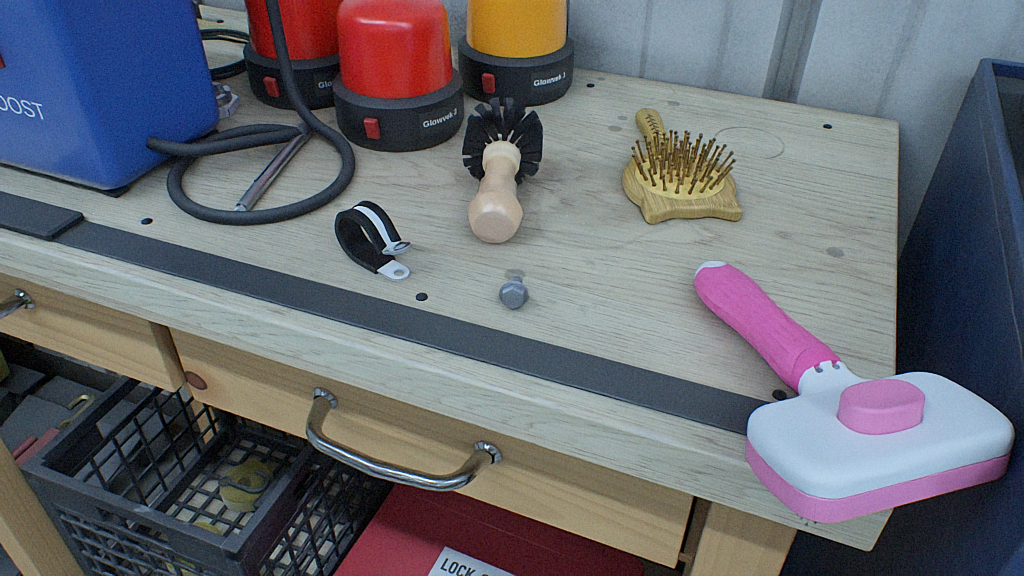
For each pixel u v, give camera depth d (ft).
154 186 1.906
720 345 1.471
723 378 1.400
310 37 2.150
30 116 1.761
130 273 1.626
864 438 1.100
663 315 1.539
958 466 1.089
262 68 2.189
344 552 3.802
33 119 1.763
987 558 1.128
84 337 2.075
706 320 1.528
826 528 1.261
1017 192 1.489
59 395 4.932
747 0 2.230
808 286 1.620
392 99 1.978
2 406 5.253
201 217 1.772
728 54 2.340
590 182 1.948
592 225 1.793
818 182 1.963
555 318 1.527
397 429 1.764
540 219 1.810
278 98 2.229
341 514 3.678
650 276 1.640
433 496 3.773
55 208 1.773
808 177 1.982
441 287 1.601
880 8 2.111
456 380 1.403
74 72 1.650
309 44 2.159
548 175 1.973
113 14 1.694
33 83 1.689
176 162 1.931
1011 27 2.028
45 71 1.651
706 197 1.828
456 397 1.432
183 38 1.898
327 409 1.762
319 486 3.387
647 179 1.865
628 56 2.464
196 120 2.007
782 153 2.083
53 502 3.257
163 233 1.745
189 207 1.781
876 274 1.656
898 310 2.250
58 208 1.774
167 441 5.029
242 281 1.598
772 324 1.356
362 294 1.569
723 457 1.260
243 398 1.944
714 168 1.919
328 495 4.135
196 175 1.951
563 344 1.467
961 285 1.647
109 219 1.787
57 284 1.746
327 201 1.837
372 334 1.483
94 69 1.683
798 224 1.807
